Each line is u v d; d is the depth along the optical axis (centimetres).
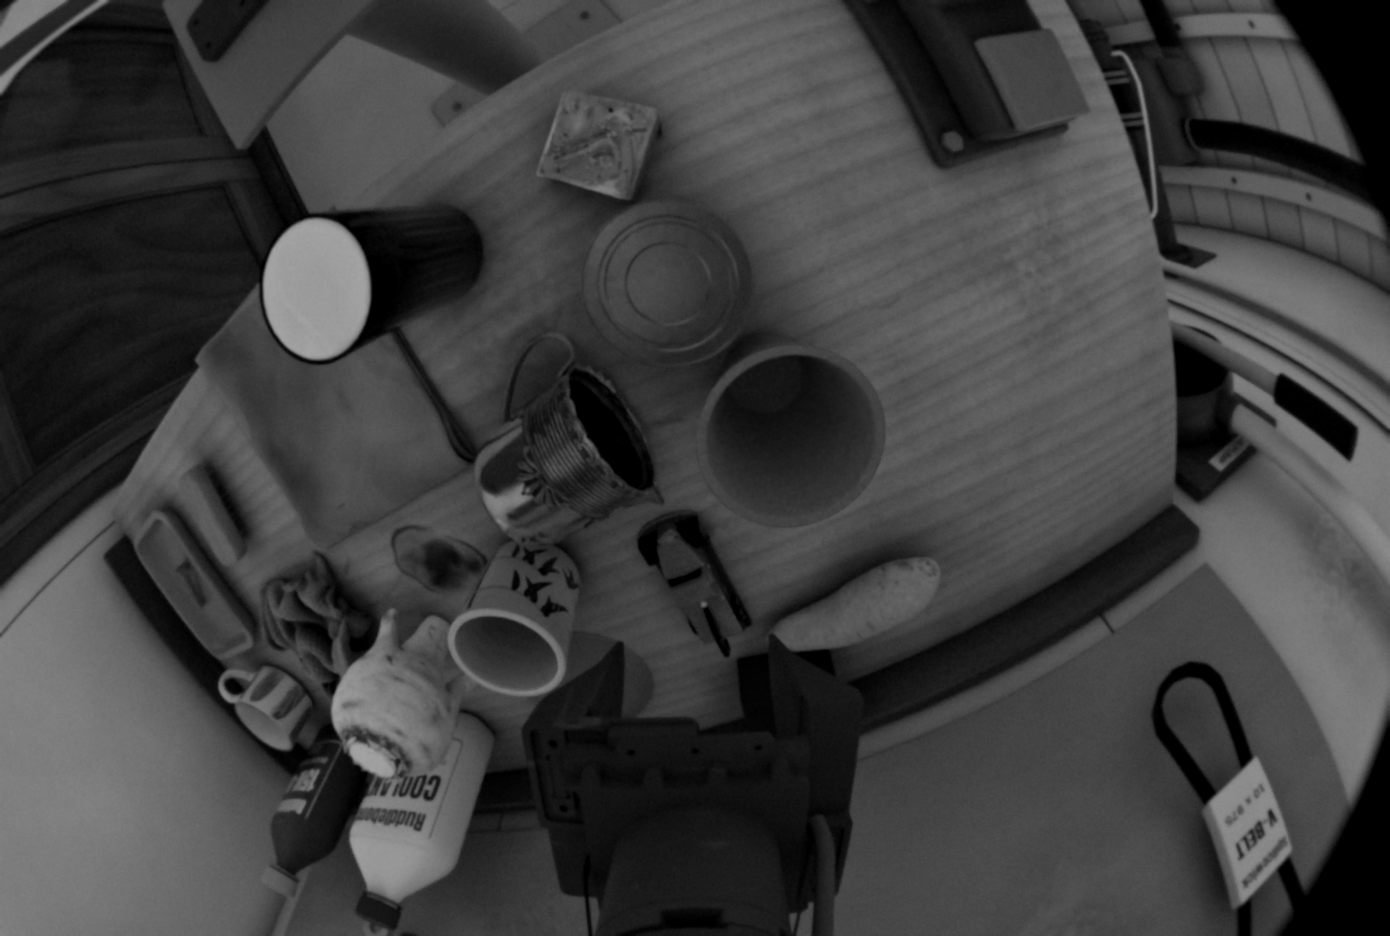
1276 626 15.8
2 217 29.0
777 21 22.3
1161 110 47.3
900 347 30.5
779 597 39.5
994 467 33.2
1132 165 21.0
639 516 37.4
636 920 10.3
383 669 33.6
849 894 26.4
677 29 23.2
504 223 29.4
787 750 15.4
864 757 37.4
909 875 25.3
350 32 29.1
